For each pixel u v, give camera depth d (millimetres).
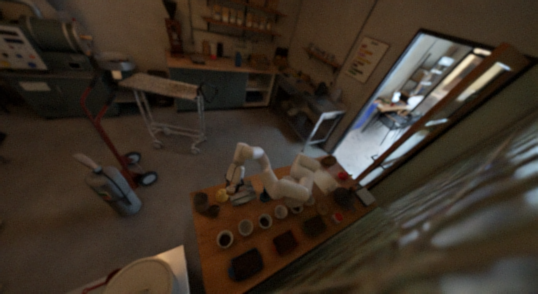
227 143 2670
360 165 3113
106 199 1335
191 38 2698
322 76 2940
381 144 3858
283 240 942
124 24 2248
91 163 1169
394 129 3598
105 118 2427
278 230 990
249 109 3609
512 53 923
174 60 2416
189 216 1735
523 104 1279
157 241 1514
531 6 1188
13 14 1816
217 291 730
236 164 920
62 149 1927
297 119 3138
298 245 956
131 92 2463
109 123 2377
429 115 1136
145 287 765
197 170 2165
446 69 4635
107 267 1313
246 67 2957
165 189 1880
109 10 2102
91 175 1219
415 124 1212
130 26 2287
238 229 939
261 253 880
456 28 1508
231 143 2693
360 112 2438
